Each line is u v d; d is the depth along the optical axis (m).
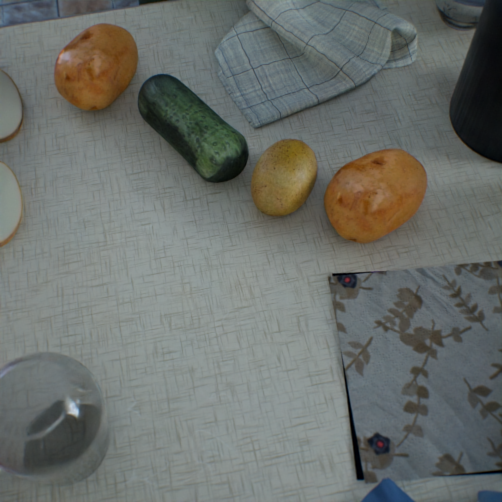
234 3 0.823
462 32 0.795
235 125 0.730
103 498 0.542
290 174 0.632
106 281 0.638
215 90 0.754
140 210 0.677
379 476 0.546
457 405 0.574
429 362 0.593
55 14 1.902
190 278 0.639
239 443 0.562
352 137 0.720
